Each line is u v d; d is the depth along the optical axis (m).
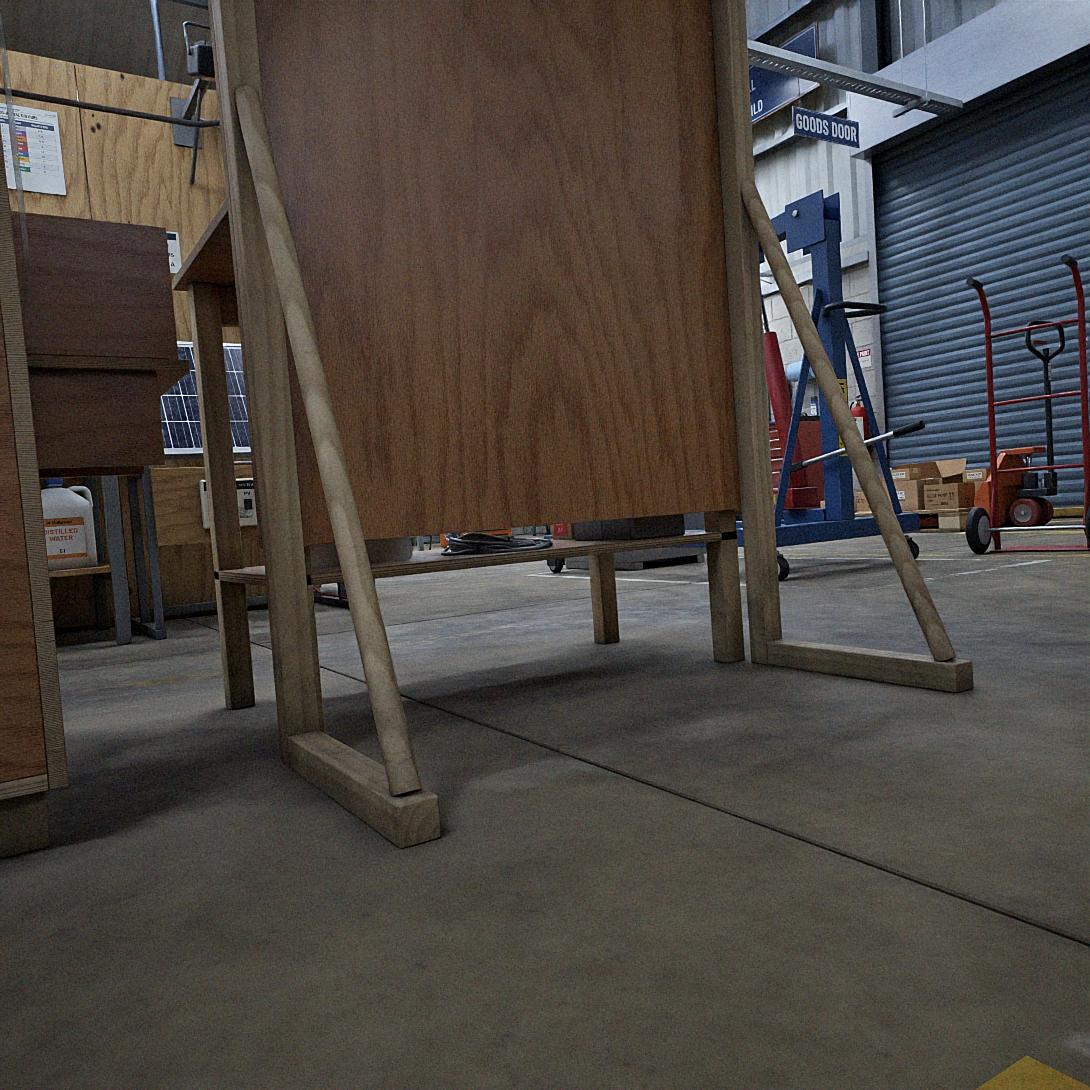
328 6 1.286
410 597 3.732
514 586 3.900
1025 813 0.862
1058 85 6.137
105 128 3.389
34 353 1.280
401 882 0.801
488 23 1.423
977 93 6.330
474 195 1.409
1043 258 6.282
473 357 1.407
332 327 1.286
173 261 3.508
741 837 0.848
